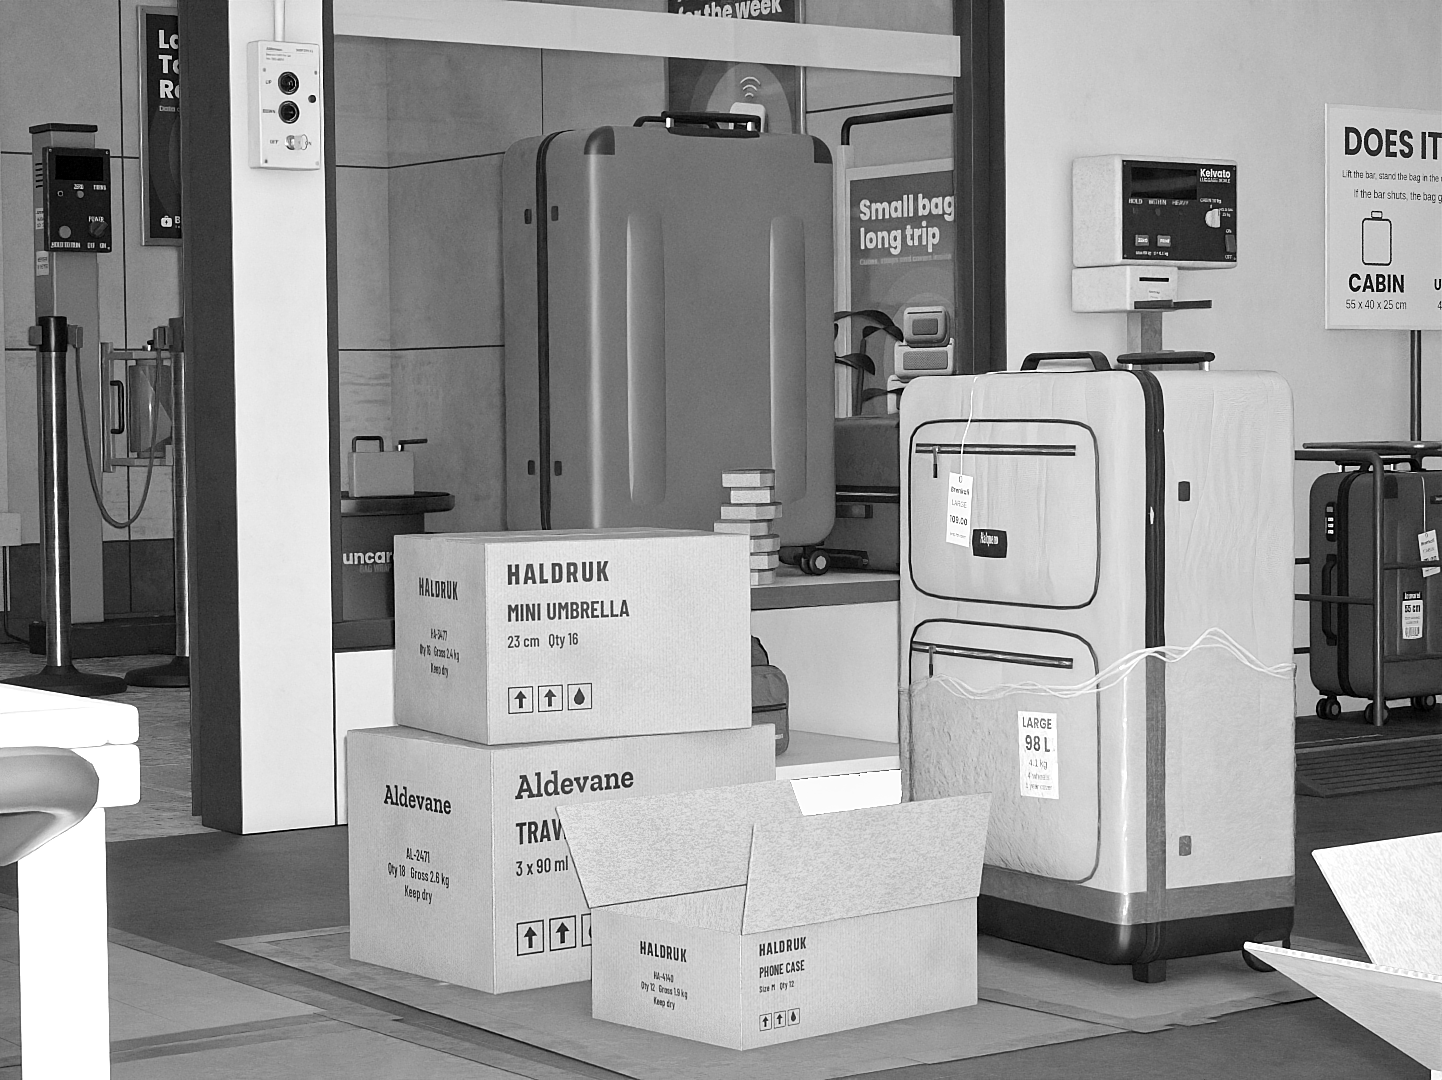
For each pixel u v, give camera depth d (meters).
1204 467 3.811
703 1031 3.521
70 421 9.085
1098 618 3.794
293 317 5.283
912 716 4.129
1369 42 6.796
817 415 5.319
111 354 9.102
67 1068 1.123
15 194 9.589
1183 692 3.808
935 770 4.068
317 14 5.292
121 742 1.122
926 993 3.669
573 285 5.112
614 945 3.632
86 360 9.108
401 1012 3.717
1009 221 6.209
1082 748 3.811
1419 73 6.892
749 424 5.244
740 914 3.816
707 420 5.199
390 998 3.797
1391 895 2.037
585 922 3.900
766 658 5.511
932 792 4.076
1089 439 3.793
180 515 8.149
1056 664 3.833
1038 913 3.922
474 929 3.846
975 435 3.988
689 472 5.183
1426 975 1.733
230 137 5.205
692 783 4.001
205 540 5.327
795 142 5.278
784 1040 3.518
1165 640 3.793
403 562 4.077
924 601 4.123
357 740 4.039
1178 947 3.828
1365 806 5.487
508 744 3.867
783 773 5.105
